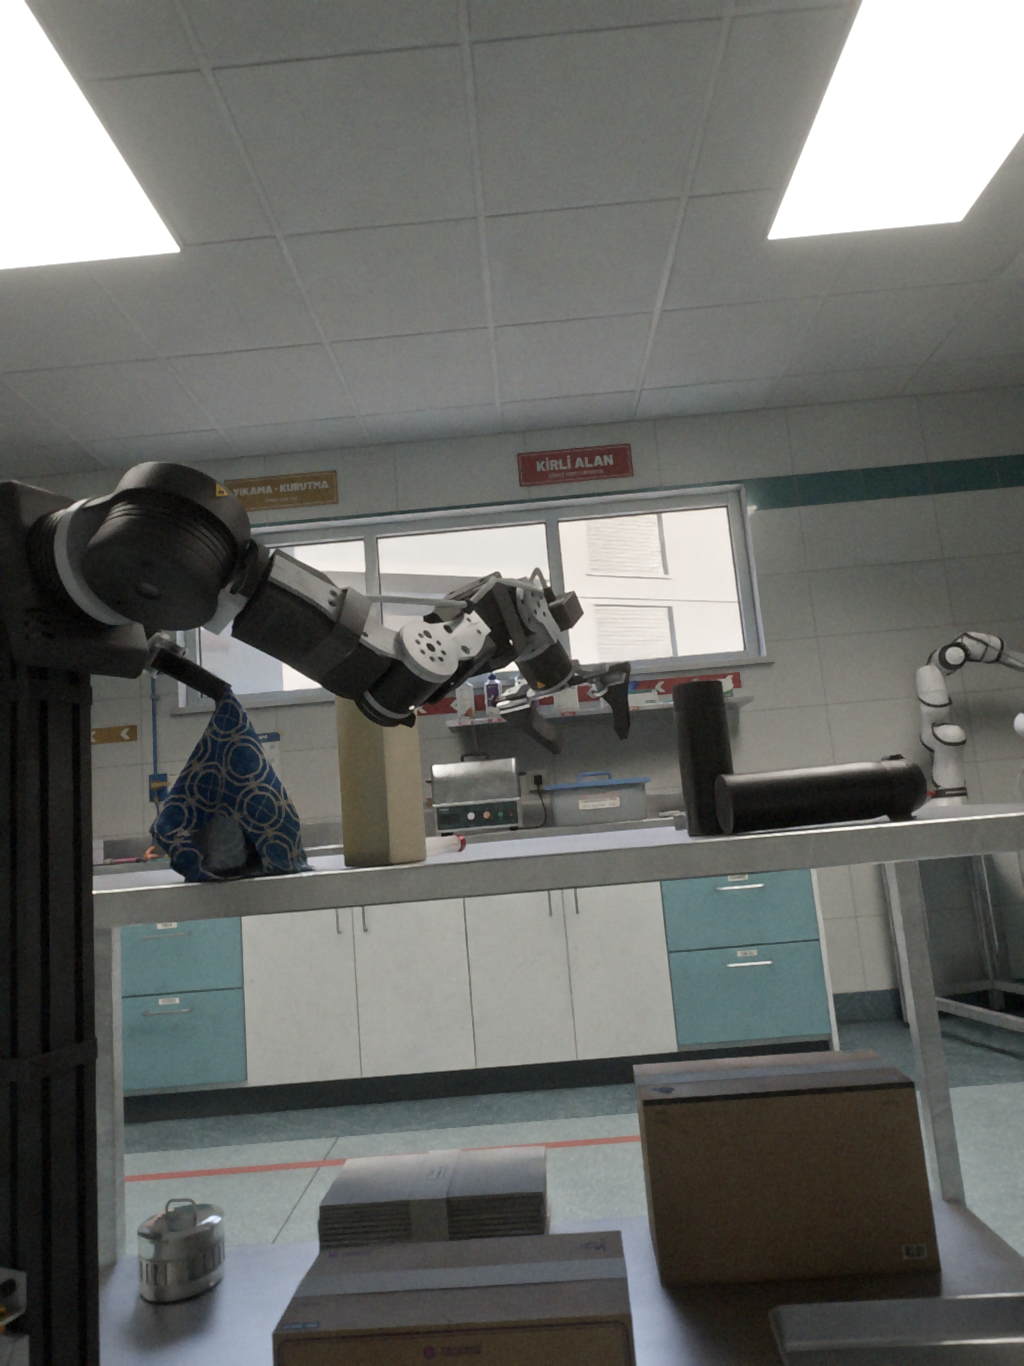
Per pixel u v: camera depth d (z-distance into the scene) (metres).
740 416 4.106
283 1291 1.451
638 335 3.379
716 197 2.647
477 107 2.239
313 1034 3.141
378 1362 0.985
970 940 3.735
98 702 3.993
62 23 1.919
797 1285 1.339
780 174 2.572
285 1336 0.995
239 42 2.000
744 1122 1.394
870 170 2.556
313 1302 1.056
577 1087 3.142
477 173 2.472
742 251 2.917
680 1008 3.118
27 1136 0.657
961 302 3.341
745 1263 1.365
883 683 3.905
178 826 1.024
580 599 4.134
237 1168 2.637
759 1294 1.323
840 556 3.995
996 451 4.047
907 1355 1.150
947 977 3.716
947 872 3.779
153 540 0.637
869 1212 1.364
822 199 2.663
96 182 2.351
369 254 2.772
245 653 4.141
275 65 2.068
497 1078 3.158
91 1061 0.713
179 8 1.912
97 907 0.976
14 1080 0.666
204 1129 3.029
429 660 0.761
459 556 4.181
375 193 2.509
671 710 3.775
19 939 0.682
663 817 3.457
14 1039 0.681
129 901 0.976
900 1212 1.361
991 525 3.996
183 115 2.186
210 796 1.054
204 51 2.015
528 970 3.152
